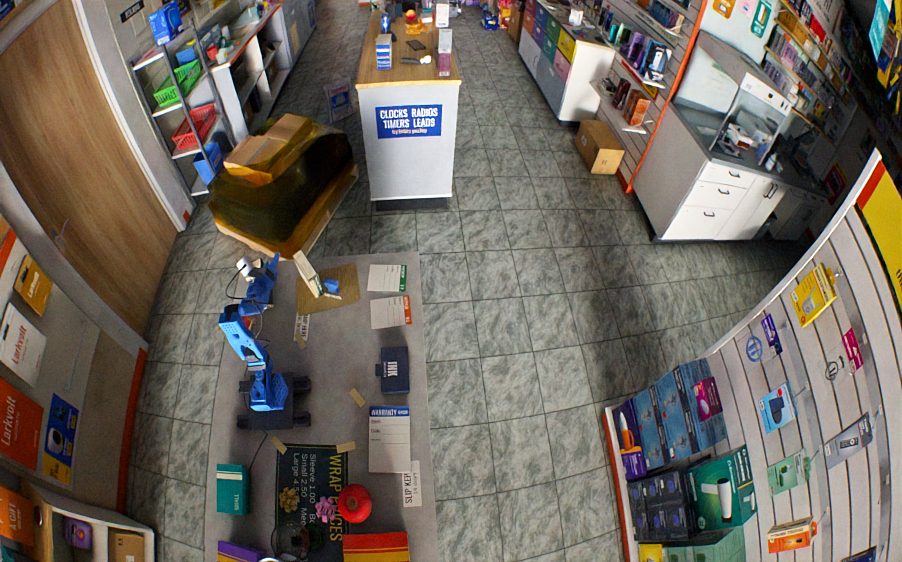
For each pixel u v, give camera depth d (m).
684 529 0.885
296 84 3.459
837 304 0.455
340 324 0.922
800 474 0.457
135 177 1.676
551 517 1.402
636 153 2.404
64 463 0.753
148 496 1.245
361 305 0.956
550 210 2.467
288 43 3.296
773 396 0.658
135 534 1.004
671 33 1.568
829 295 0.440
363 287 0.987
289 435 0.754
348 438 0.763
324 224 2.299
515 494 1.472
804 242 2.610
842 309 0.430
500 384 1.776
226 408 0.770
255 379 0.786
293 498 0.661
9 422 0.408
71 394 0.932
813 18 0.830
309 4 3.918
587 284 2.129
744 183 1.752
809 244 2.607
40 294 0.749
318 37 4.280
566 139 2.987
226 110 2.331
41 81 0.629
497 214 2.419
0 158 0.433
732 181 1.742
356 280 0.994
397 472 0.720
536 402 1.723
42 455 0.603
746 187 1.784
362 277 1.005
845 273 0.422
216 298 1.978
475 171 2.657
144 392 1.575
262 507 0.651
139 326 1.725
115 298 1.485
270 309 0.935
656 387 1.236
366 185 2.538
